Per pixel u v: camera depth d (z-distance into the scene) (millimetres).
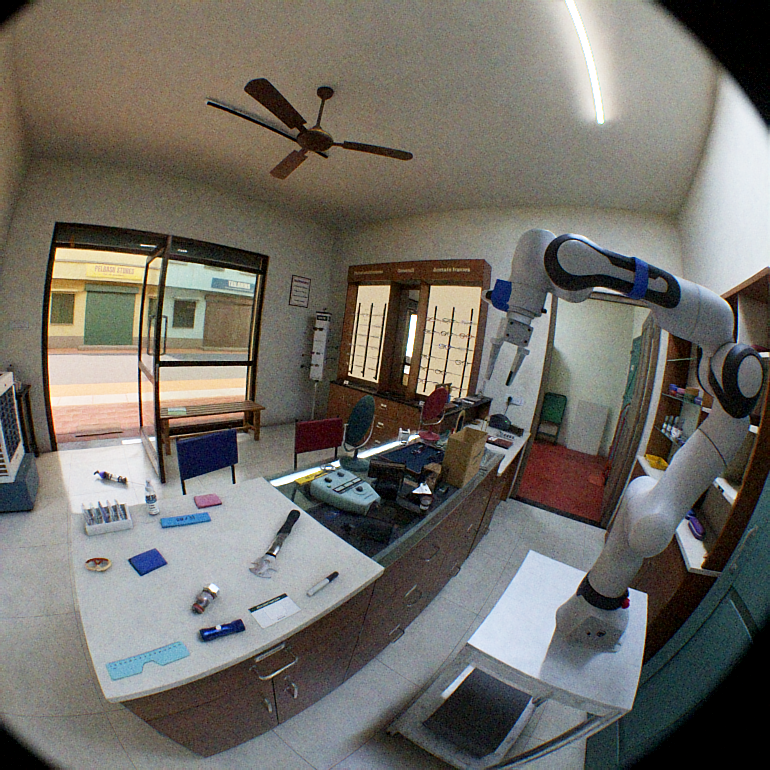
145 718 184
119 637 268
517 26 471
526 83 841
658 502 277
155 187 2281
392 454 1311
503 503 2434
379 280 3343
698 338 250
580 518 2039
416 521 1118
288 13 622
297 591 504
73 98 779
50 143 1135
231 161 2206
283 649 421
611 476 2309
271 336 3778
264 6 555
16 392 1462
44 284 1739
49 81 488
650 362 1634
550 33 420
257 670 377
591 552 1530
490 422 2435
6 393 1178
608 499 1899
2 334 1482
